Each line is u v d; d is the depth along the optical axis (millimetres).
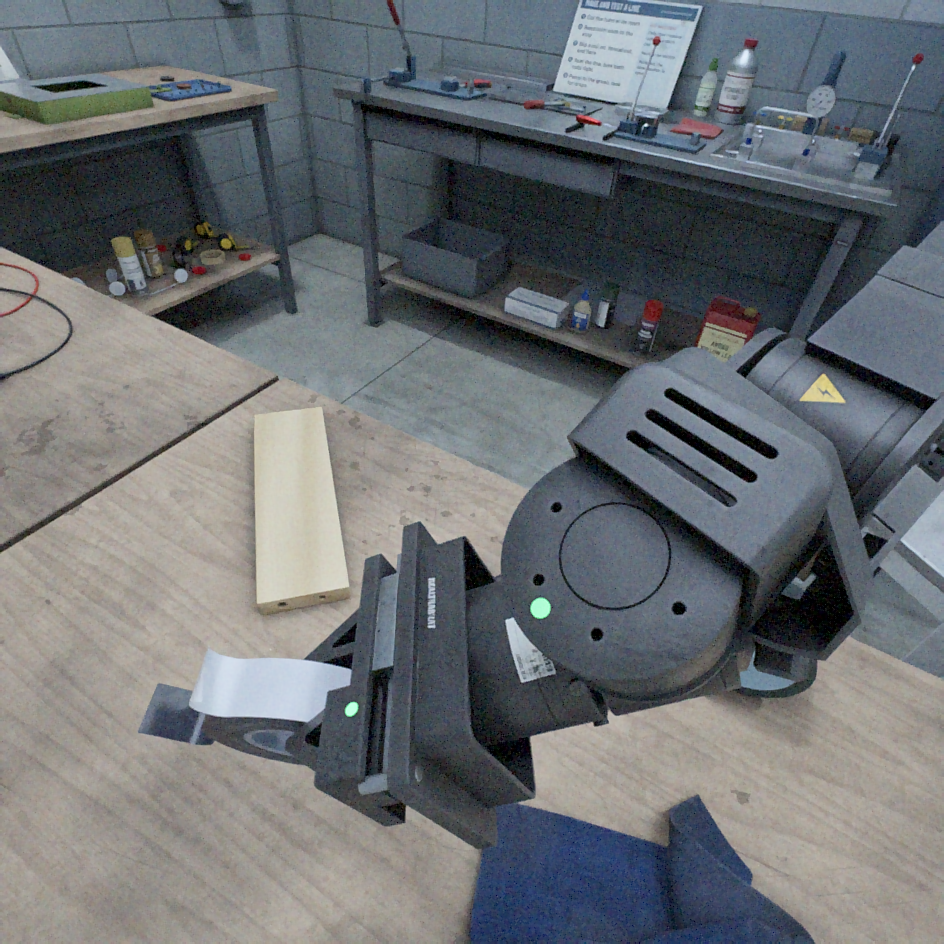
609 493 142
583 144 1681
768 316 2336
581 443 142
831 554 172
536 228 2655
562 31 2153
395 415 2157
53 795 397
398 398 2236
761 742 452
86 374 756
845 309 200
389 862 379
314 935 350
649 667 123
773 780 431
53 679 456
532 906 365
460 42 2367
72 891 359
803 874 388
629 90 2027
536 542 144
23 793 397
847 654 514
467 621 202
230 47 2508
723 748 447
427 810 176
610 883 376
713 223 2250
